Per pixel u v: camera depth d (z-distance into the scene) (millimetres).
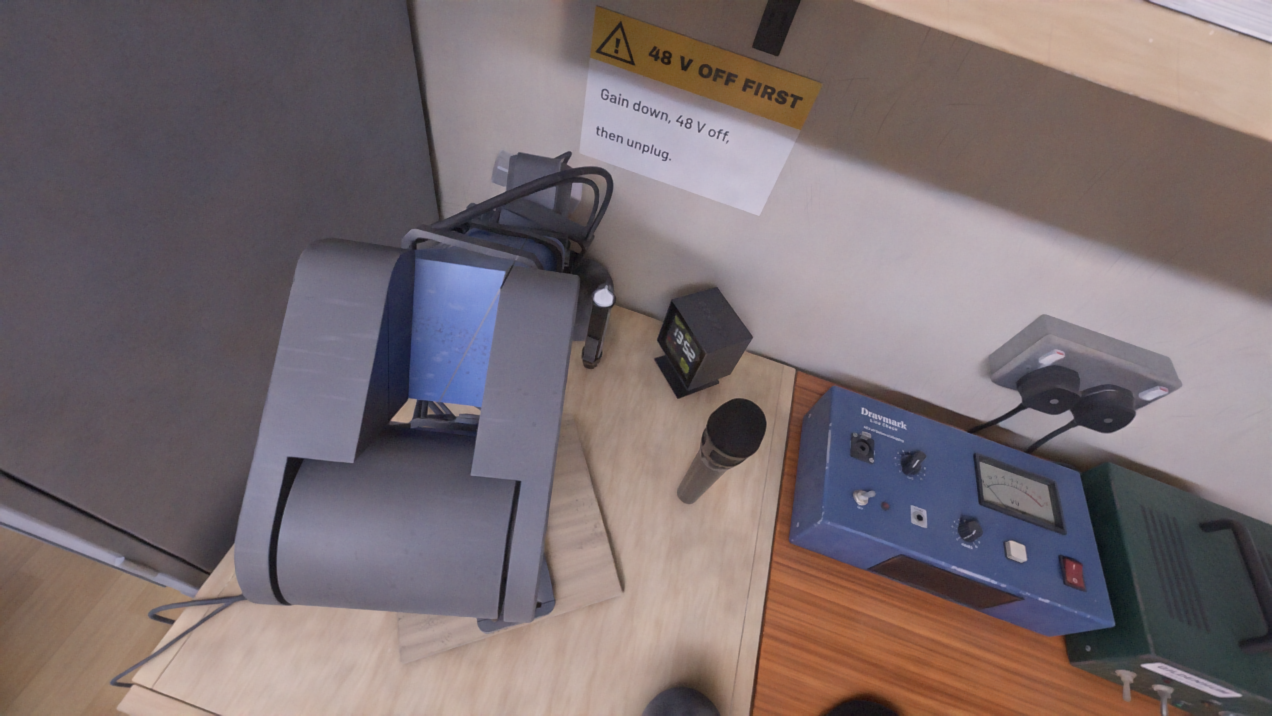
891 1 161
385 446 176
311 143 437
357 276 170
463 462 176
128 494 384
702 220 608
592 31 483
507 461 168
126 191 311
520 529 166
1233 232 458
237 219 393
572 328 178
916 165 491
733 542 574
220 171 365
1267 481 665
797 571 569
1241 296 498
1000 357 614
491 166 636
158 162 323
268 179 408
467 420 359
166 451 403
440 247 337
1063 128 435
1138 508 577
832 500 529
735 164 540
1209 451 655
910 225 539
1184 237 472
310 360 164
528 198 432
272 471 158
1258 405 584
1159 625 503
